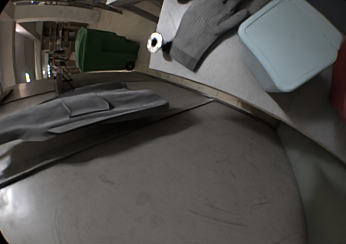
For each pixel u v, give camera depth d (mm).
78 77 739
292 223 117
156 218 134
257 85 160
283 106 141
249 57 105
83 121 193
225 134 424
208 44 176
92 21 1877
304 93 112
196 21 163
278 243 89
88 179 152
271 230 116
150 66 289
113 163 201
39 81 501
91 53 906
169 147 290
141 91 357
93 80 714
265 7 54
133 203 146
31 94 300
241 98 184
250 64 127
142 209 142
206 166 257
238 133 461
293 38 53
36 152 134
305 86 108
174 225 130
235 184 219
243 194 196
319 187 132
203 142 344
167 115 434
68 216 86
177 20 202
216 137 388
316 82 93
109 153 220
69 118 177
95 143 221
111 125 307
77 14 1433
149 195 167
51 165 135
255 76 152
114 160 208
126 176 186
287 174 267
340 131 74
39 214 59
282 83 73
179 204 163
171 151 278
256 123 673
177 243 106
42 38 2832
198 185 206
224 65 184
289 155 369
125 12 1328
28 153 119
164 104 346
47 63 5432
